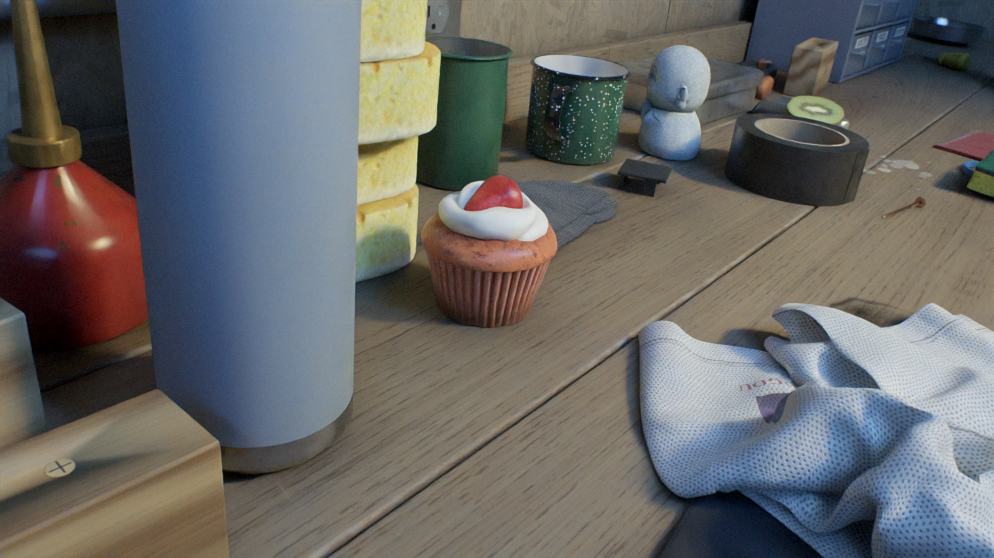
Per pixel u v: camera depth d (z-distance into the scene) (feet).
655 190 2.212
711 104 2.875
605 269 1.726
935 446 0.960
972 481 0.913
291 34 0.804
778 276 1.779
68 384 1.189
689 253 1.846
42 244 1.192
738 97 3.042
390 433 1.161
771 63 4.023
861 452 1.031
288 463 1.035
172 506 0.775
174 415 0.821
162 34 0.786
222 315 0.917
